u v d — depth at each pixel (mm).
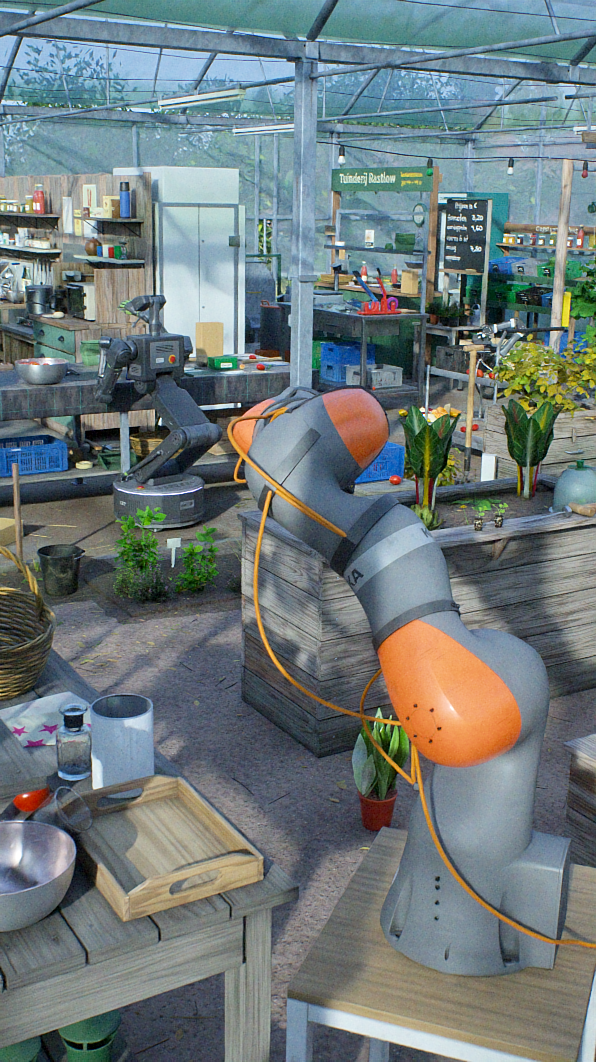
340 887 3218
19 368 6601
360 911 1729
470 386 6555
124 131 16819
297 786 3771
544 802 3697
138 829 1932
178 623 5199
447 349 8639
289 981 2826
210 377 7073
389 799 3474
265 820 3560
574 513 4309
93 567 5958
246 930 1803
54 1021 1653
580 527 4333
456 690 1497
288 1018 1568
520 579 4240
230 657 4826
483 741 1498
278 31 6808
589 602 4451
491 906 1587
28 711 2382
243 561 4265
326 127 13589
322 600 3813
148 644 4948
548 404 4722
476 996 1548
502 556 4169
